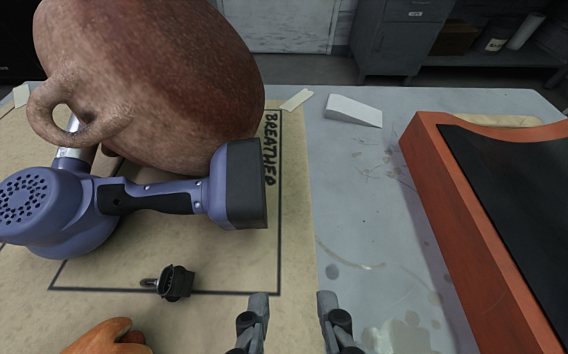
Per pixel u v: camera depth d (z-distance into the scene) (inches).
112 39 6.24
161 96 6.78
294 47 93.83
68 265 9.47
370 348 7.85
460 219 8.91
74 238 8.21
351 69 88.25
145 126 6.96
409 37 67.05
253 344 4.35
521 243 7.65
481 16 83.49
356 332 8.13
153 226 10.55
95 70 6.33
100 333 6.56
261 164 8.33
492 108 16.19
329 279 9.20
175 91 6.85
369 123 14.78
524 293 6.82
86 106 6.57
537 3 79.96
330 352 4.23
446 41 74.83
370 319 8.37
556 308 6.48
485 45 77.52
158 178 12.25
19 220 7.19
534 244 7.63
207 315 8.39
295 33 89.55
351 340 4.48
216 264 9.51
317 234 10.38
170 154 7.74
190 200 8.17
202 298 8.74
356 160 13.13
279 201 11.39
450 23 76.61
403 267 9.50
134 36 6.28
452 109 16.10
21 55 70.28
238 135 9.14
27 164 12.82
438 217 10.15
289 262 9.57
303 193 11.68
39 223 7.08
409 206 11.28
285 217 10.85
